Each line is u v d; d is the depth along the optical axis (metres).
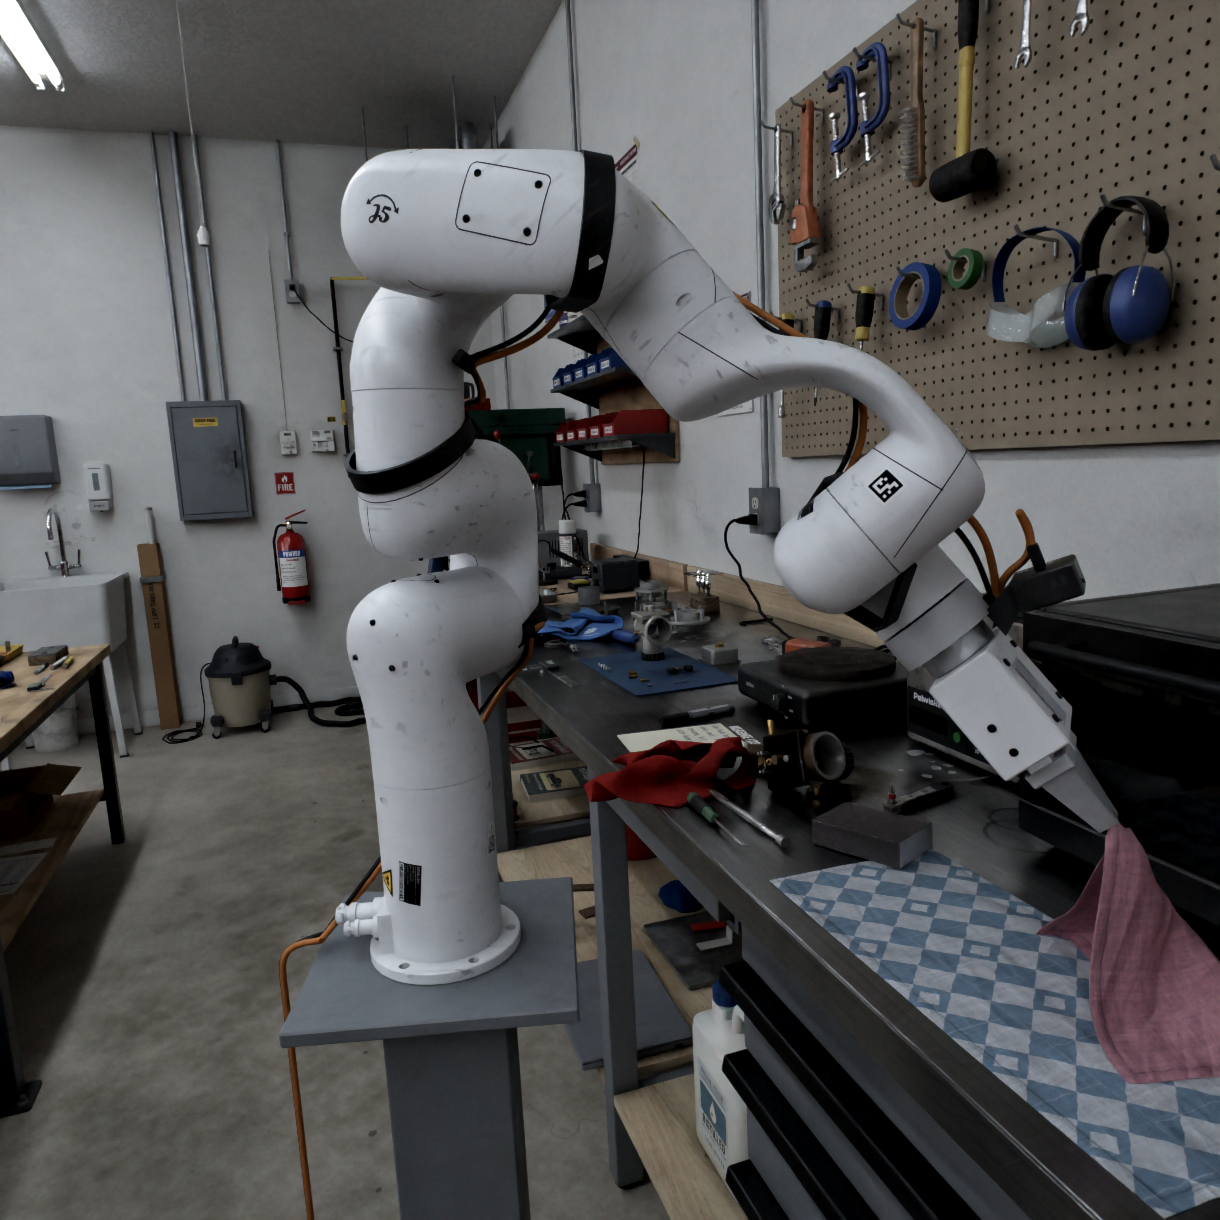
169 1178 1.724
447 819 0.706
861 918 0.797
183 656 4.968
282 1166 1.740
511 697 4.963
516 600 0.765
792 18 1.994
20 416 4.467
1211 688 0.657
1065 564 0.596
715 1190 1.383
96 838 3.409
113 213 4.588
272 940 2.593
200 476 4.787
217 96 4.186
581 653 1.970
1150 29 1.170
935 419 0.556
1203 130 1.120
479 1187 0.750
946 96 1.533
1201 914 0.731
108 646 3.290
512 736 4.307
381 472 0.654
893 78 1.657
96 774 4.168
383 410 0.656
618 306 0.589
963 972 0.708
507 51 3.877
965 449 0.562
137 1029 2.201
